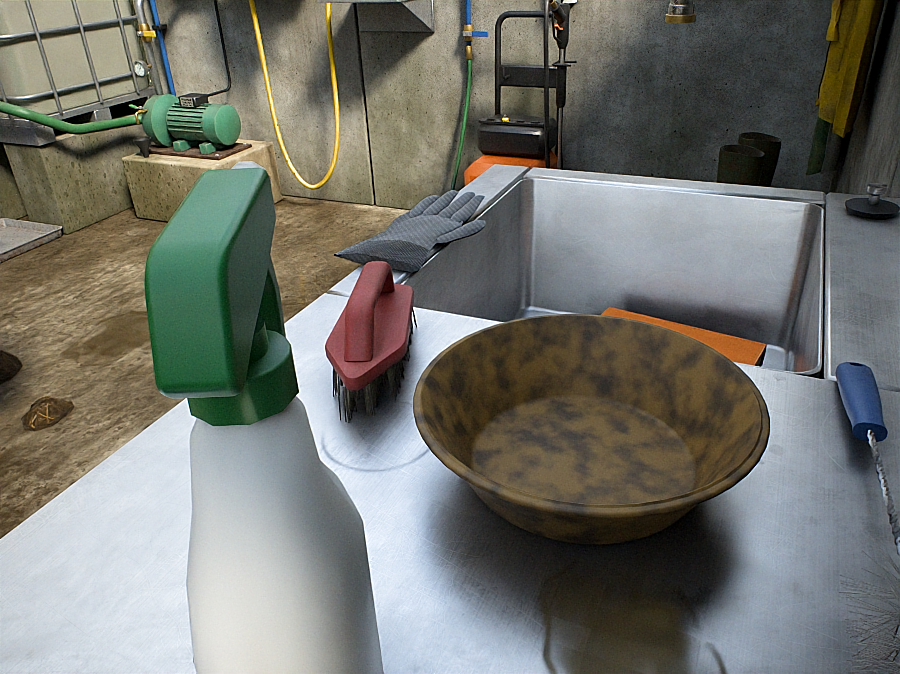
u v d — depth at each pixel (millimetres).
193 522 244
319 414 572
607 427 535
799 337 877
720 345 953
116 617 408
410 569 429
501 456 511
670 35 2654
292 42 3314
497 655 376
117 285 2860
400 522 464
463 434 513
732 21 2552
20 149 3234
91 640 395
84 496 499
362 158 3455
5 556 452
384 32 3106
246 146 3430
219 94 3623
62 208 3333
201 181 233
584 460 503
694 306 1081
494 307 1073
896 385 574
